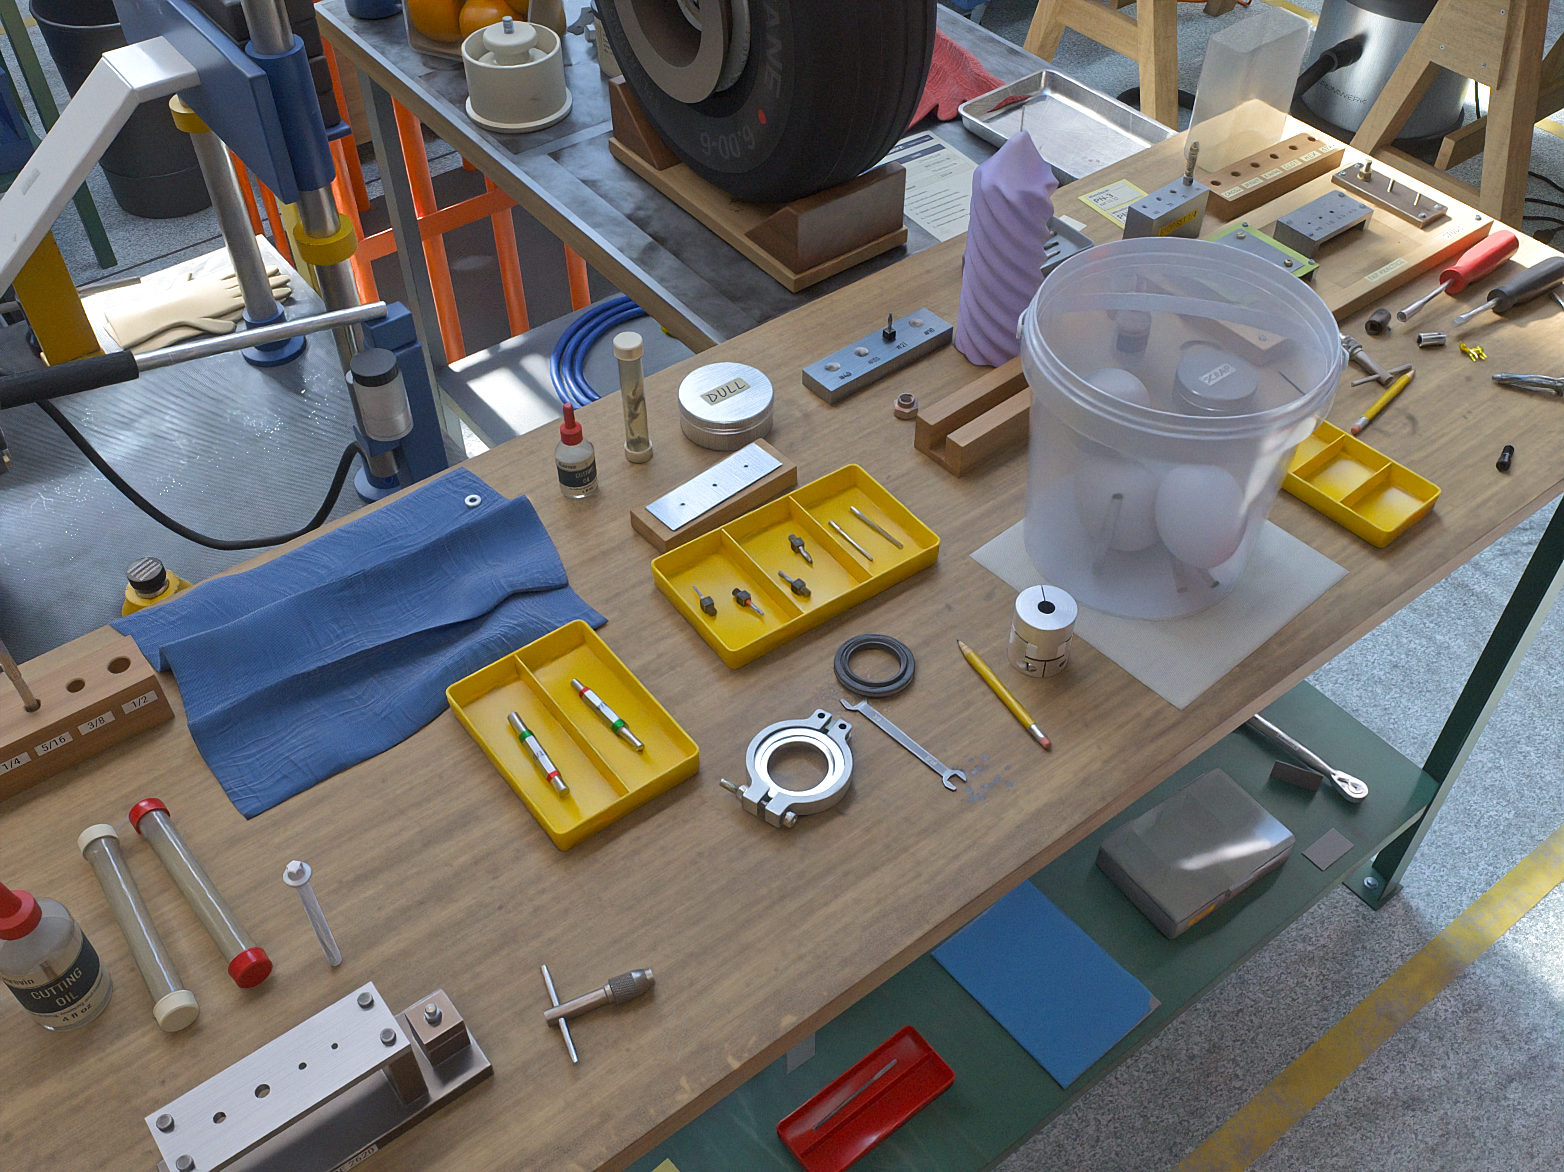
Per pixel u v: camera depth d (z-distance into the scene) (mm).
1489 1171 1674
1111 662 1039
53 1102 819
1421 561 1107
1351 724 1836
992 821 947
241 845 935
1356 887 1925
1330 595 1083
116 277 2881
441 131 1757
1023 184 1145
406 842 937
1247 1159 1683
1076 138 1680
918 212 1579
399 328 1292
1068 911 1655
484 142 1681
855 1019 1565
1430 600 2282
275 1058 765
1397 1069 1757
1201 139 1528
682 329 1475
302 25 1456
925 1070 1524
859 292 1344
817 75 1288
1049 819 948
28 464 1830
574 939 889
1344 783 1751
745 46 1354
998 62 1809
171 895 910
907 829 943
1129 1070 1757
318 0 2714
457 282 2857
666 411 1229
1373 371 1252
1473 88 3382
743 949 884
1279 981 1837
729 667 1033
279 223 2638
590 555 1113
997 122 1705
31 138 2826
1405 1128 1708
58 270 1566
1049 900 1661
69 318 1604
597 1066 833
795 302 1469
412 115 2224
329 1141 792
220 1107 747
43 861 928
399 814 951
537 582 1079
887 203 1484
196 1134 737
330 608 1060
